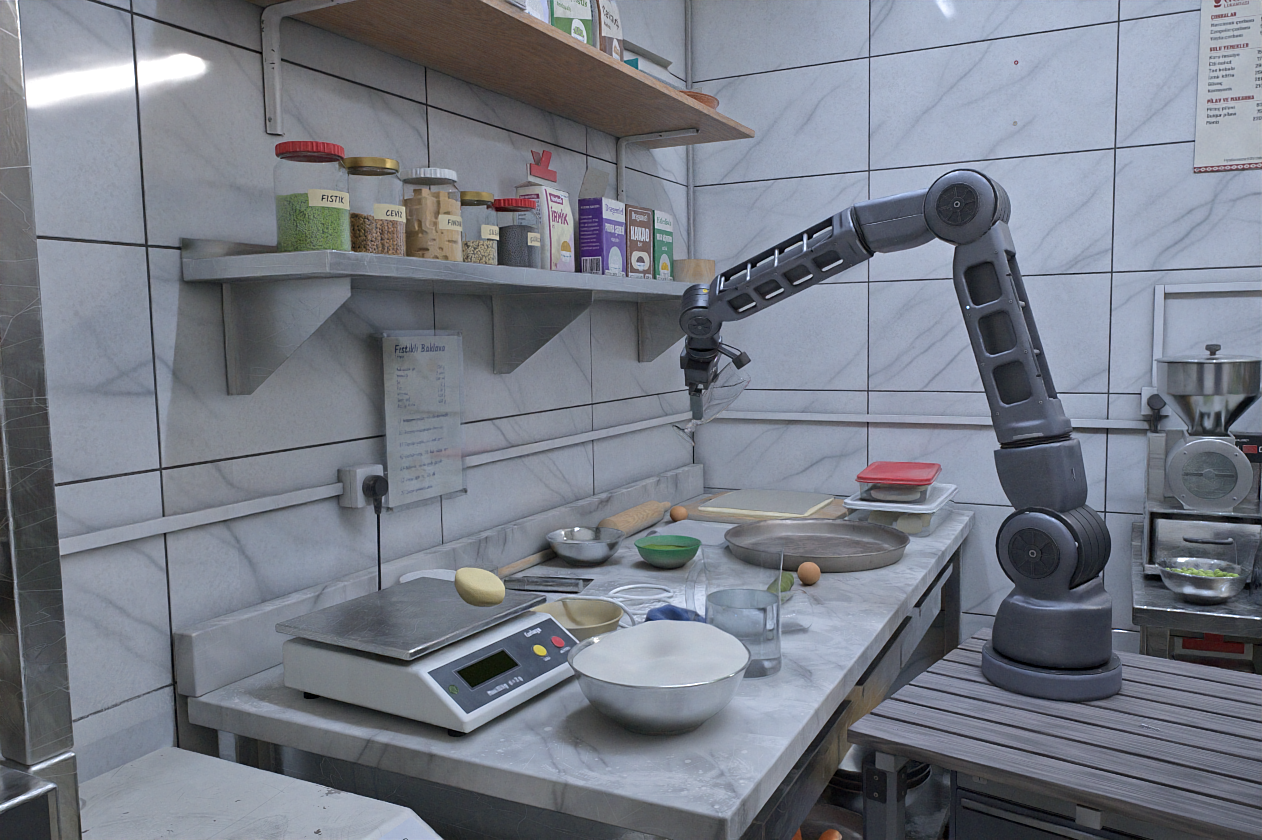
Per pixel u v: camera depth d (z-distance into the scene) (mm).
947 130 2538
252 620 1411
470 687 1209
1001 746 1281
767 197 2773
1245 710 1373
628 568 2016
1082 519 1447
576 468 2323
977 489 2585
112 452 1254
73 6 1192
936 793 2544
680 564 1997
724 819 980
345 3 1438
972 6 2483
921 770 2380
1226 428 2018
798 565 1952
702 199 2863
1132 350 2390
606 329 2439
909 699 1436
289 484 1522
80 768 1226
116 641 1266
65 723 566
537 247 1768
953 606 2558
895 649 1685
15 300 534
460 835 1225
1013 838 1509
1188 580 1837
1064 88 2405
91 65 1215
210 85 1372
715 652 1228
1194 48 2275
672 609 1506
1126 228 2372
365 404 1670
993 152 2492
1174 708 1384
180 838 1015
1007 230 1520
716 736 1174
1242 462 1957
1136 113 2340
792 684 1341
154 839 1014
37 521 549
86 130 1211
